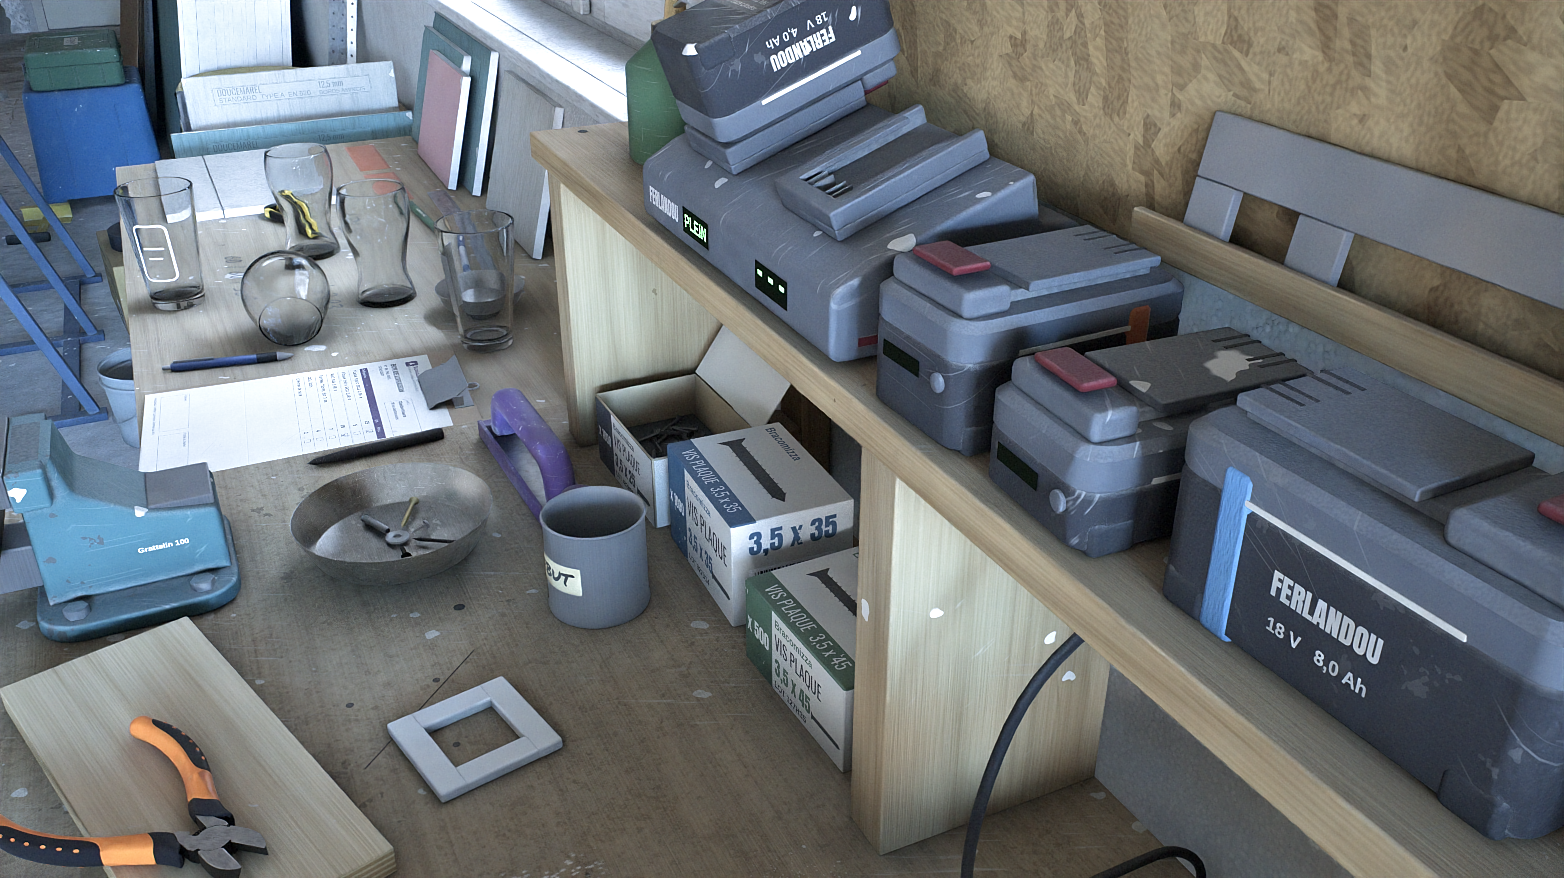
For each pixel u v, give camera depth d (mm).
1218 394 501
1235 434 432
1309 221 549
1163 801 824
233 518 1065
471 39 2078
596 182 943
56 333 3613
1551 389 450
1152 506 496
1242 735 415
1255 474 418
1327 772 392
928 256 564
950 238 644
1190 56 608
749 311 722
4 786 785
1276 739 405
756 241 703
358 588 975
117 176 2155
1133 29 640
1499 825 362
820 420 1151
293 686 871
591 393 1157
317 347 1527
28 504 877
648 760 808
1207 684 430
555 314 1621
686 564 1006
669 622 938
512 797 778
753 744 821
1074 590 485
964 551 665
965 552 665
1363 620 390
